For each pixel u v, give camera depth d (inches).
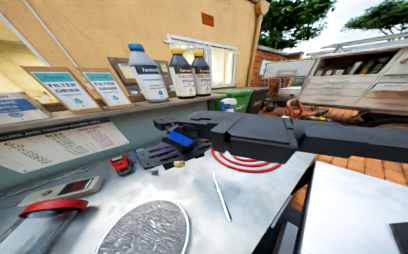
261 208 10.65
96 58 46.11
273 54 118.08
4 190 13.56
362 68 56.96
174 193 12.40
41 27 35.84
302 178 20.21
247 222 9.65
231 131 3.71
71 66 43.36
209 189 12.70
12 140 12.43
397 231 9.42
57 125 13.92
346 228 9.92
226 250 8.12
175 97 22.37
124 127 18.83
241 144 3.55
